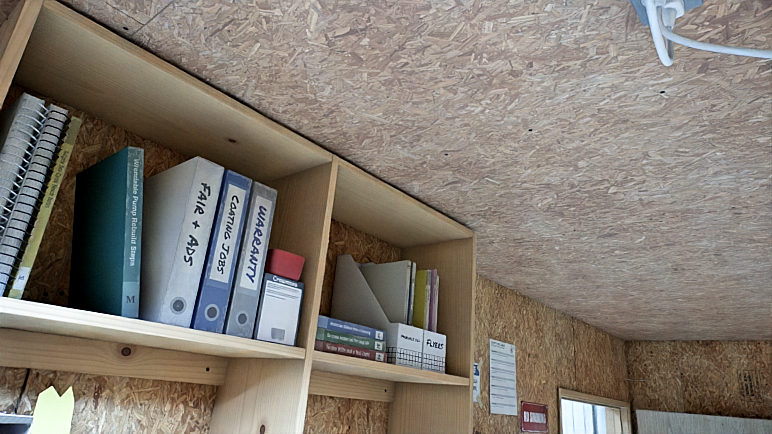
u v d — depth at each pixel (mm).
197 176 911
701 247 1567
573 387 2621
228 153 1169
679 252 1628
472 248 1559
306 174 1208
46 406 858
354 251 1577
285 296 1021
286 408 996
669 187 1204
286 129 1072
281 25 794
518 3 710
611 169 1144
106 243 855
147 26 826
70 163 1015
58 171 750
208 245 915
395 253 1726
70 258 986
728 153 1039
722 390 2937
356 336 1157
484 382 2005
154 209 966
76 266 928
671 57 563
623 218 1406
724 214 1321
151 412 1050
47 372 929
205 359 1133
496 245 1726
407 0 722
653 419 3018
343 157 1203
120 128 1100
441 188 1322
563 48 788
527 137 1045
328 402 1399
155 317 824
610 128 987
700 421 2870
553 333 2555
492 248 1761
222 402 1134
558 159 1121
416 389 1528
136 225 830
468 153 1131
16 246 698
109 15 810
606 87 869
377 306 1323
